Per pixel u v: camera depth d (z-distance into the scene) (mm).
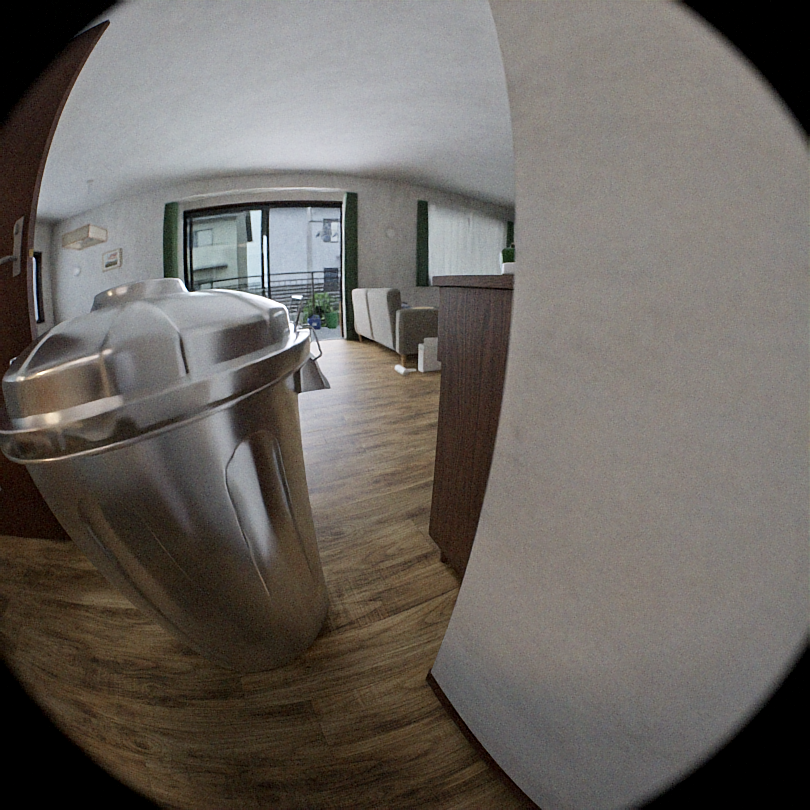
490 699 201
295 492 383
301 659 429
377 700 352
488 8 441
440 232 3975
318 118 1685
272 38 615
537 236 124
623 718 56
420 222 3705
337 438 1407
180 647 361
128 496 167
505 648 181
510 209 4406
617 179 74
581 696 95
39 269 1352
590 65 51
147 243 2346
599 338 106
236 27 424
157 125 1018
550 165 101
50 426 98
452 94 1371
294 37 656
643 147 57
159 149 1365
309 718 291
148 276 2505
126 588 189
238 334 248
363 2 450
